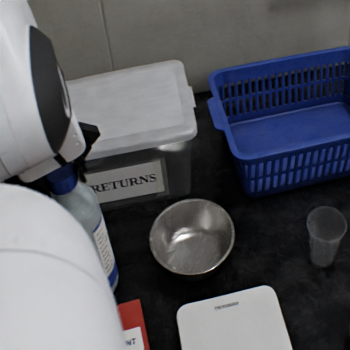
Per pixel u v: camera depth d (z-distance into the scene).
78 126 0.634
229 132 0.913
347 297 0.793
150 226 0.949
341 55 1.061
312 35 1.165
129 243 0.927
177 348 0.774
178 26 1.099
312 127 1.074
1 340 0.165
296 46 1.177
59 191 0.710
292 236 0.892
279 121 1.099
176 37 1.114
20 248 0.204
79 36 1.072
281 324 0.759
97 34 1.077
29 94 0.399
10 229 0.213
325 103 1.118
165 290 0.850
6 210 0.225
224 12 1.095
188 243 0.906
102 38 1.085
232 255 0.882
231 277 0.851
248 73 1.053
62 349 0.171
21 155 0.415
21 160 0.419
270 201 0.954
